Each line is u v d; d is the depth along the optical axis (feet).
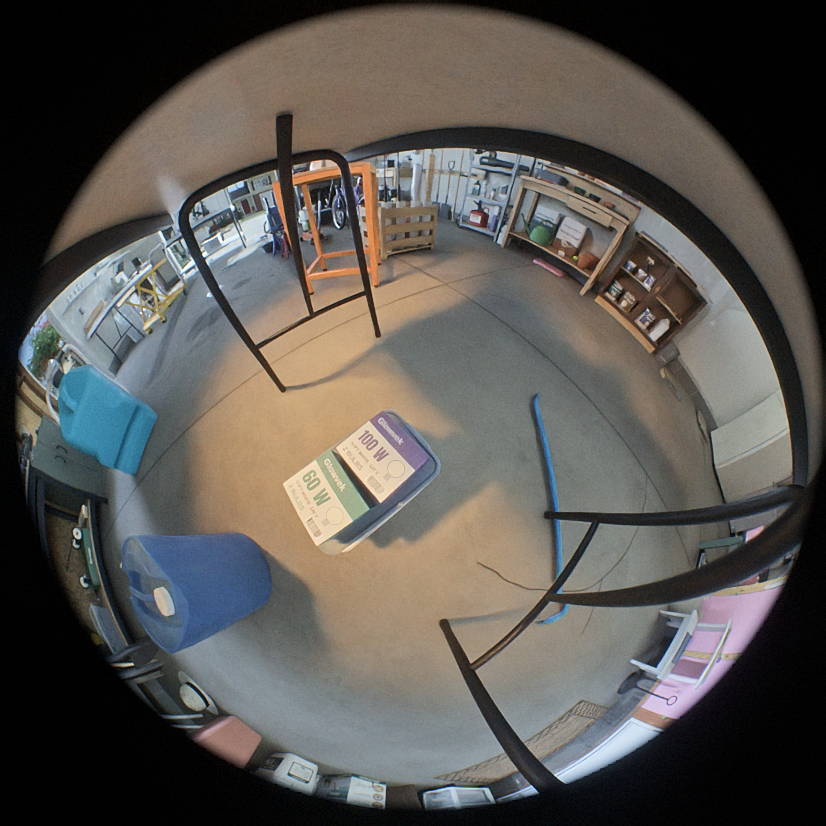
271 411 2.022
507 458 1.976
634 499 1.709
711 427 2.418
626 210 2.174
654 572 1.058
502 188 4.282
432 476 1.147
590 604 0.273
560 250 4.779
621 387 2.734
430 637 1.059
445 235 5.757
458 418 2.166
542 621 1.051
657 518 0.467
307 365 2.380
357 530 0.967
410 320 2.920
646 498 1.697
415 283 3.540
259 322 2.820
